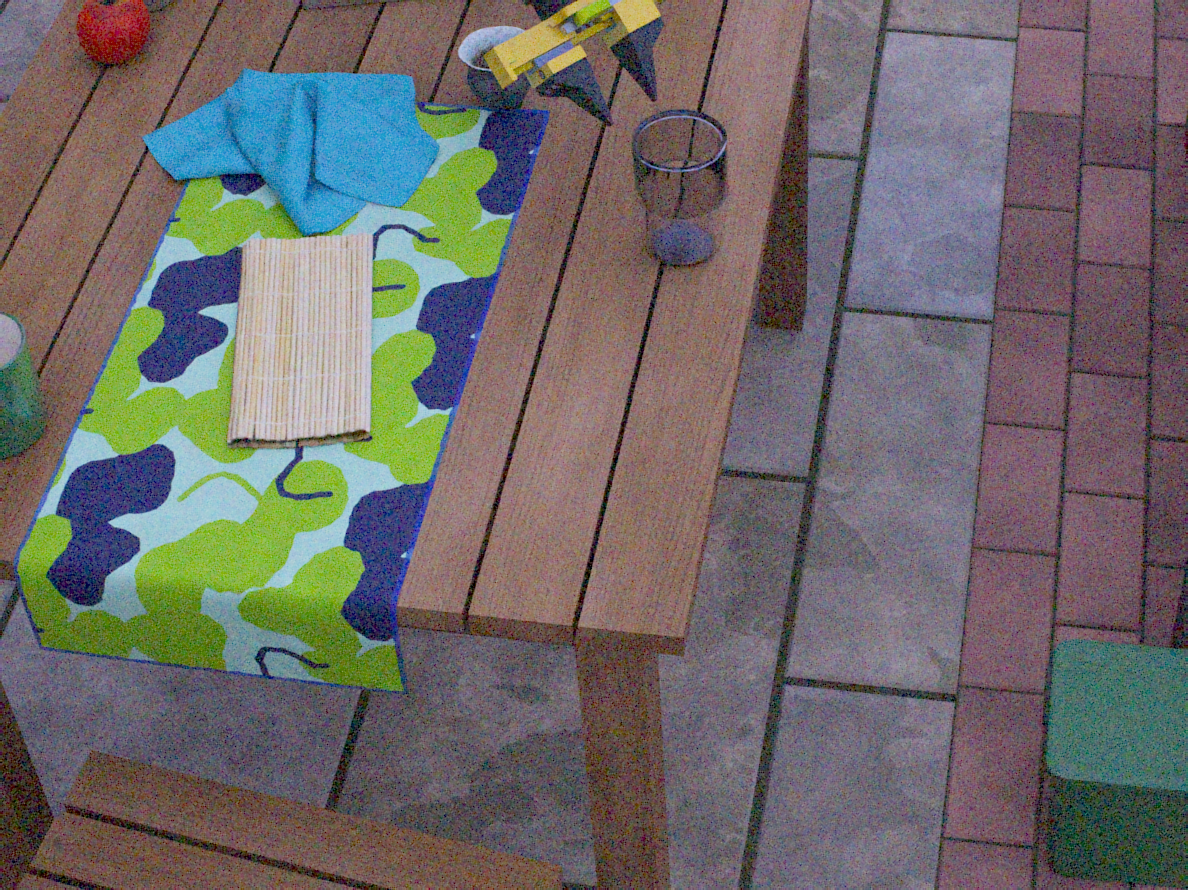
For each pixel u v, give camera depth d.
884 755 2.558
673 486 1.854
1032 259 3.094
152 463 1.905
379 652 1.821
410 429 1.914
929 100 3.337
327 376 1.950
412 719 2.631
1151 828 2.330
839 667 2.644
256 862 1.986
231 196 2.133
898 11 3.489
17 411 1.891
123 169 2.172
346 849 1.974
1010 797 2.507
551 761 2.580
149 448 1.917
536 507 1.848
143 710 2.660
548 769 2.573
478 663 2.681
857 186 3.221
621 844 2.038
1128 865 2.390
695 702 2.624
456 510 1.851
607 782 1.975
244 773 2.591
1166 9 3.461
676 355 1.956
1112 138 3.256
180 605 1.826
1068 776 2.279
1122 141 3.251
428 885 1.945
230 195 2.134
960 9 3.484
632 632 1.756
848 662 2.648
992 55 3.402
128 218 2.122
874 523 2.789
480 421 1.916
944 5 3.493
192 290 2.047
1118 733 2.311
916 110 3.323
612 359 1.957
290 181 2.090
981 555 2.746
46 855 1.985
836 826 2.497
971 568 2.736
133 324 2.022
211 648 1.859
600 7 1.965
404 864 1.961
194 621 1.837
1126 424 2.875
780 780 2.544
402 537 1.833
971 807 2.502
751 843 2.494
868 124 3.313
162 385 1.967
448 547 1.824
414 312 2.010
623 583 1.789
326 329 1.989
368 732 2.622
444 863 1.959
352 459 1.894
